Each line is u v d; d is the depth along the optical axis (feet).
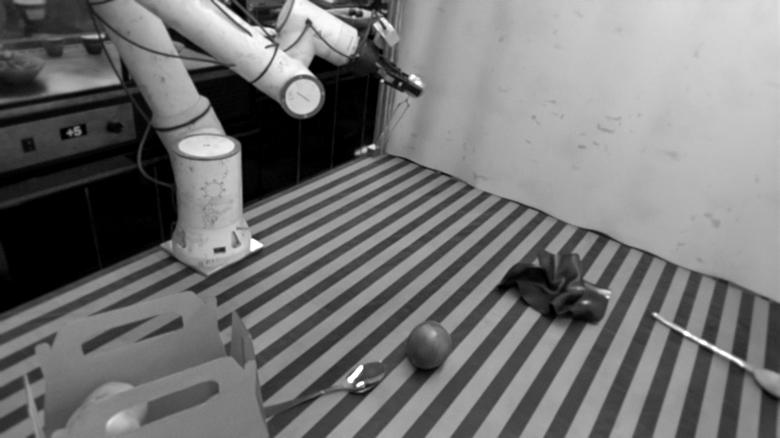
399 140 5.072
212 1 2.640
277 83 2.975
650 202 3.959
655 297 3.589
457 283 3.462
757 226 3.654
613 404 2.717
